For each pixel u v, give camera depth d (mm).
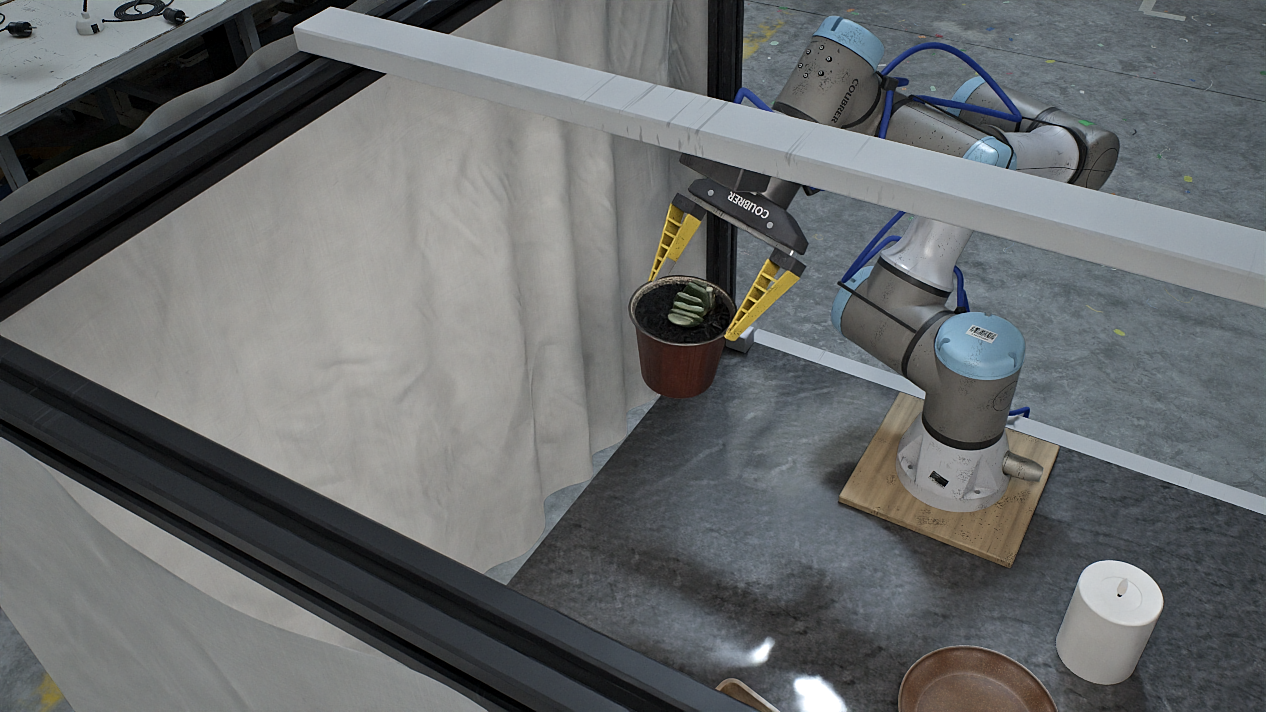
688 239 1018
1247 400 2539
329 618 385
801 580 1163
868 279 1217
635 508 1250
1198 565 1155
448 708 342
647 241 1235
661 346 960
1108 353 2683
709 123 557
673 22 1147
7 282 534
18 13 2636
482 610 358
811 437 1323
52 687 2093
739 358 1438
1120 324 2763
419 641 353
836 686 1066
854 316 1214
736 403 1373
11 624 2209
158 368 686
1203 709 1030
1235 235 465
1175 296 2838
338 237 798
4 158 2315
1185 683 1051
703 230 1374
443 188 890
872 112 977
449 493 1057
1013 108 1089
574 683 333
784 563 1181
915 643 1098
